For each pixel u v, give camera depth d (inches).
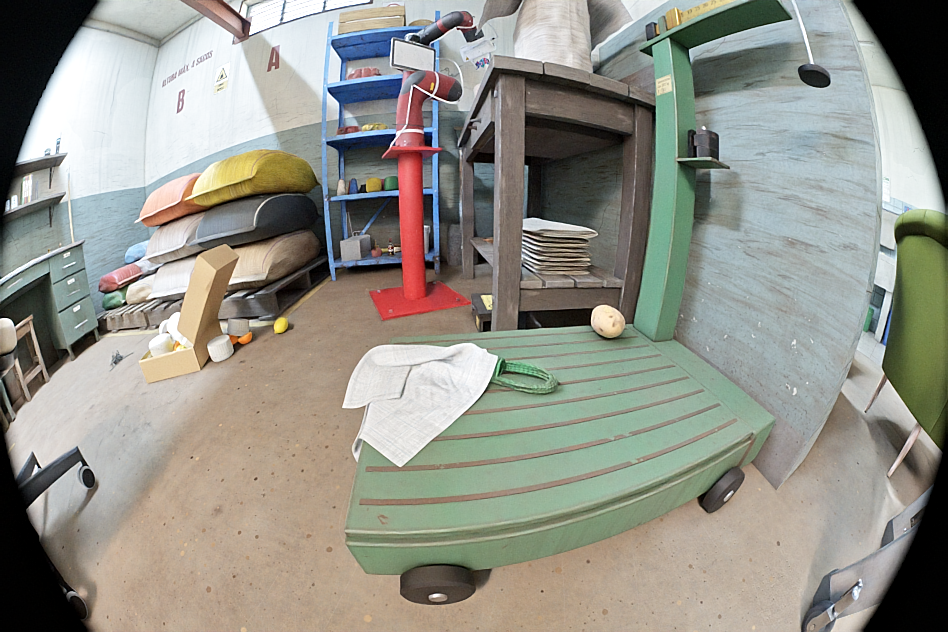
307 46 57.01
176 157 58.12
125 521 7.23
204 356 31.73
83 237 27.79
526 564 13.52
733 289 20.14
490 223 89.82
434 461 13.59
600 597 10.88
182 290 42.08
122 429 15.09
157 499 11.10
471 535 10.58
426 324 46.06
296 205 57.34
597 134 29.58
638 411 16.52
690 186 20.54
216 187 37.26
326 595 10.58
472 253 69.99
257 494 15.75
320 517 15.44
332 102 67.31
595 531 11.94
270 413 24.46
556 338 26.56
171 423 19.33
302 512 15.46
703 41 12.95
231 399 25.38
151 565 6.15
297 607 9.32
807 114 7.61
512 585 12.32
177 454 16.17
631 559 12.67
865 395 16.07
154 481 12.37
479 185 84.79
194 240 40.33
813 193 9.71
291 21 50.79
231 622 6.57
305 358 35.12
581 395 18.50
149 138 49.34
